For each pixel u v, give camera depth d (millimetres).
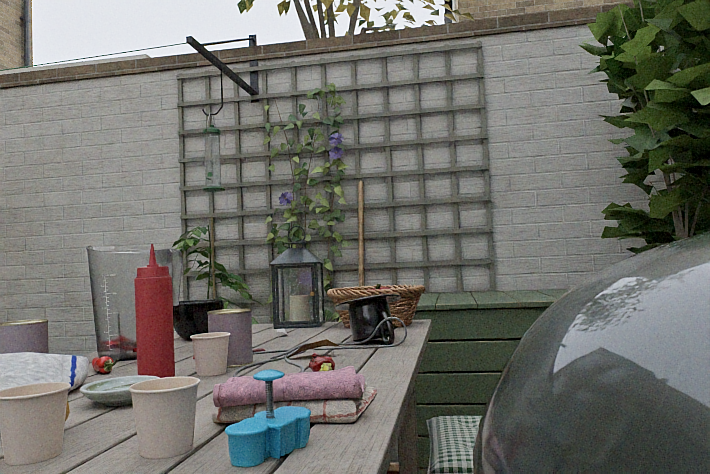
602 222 2438
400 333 1272
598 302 325
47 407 493
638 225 1911
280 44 2713
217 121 2763
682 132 1587
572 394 285
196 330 1294
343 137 2552
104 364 907
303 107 2614
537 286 2472
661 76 1636
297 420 494
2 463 491
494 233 2513
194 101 2760
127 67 2847
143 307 813
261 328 1512
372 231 2607
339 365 899
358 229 2603
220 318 928
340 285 2622
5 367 736
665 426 234
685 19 1416
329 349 1069
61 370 777
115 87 2866
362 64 2652
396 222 2590
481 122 2529
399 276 2577
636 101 1775
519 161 2509
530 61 2520
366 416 590
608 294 325
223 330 927
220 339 864
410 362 897
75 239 2866
